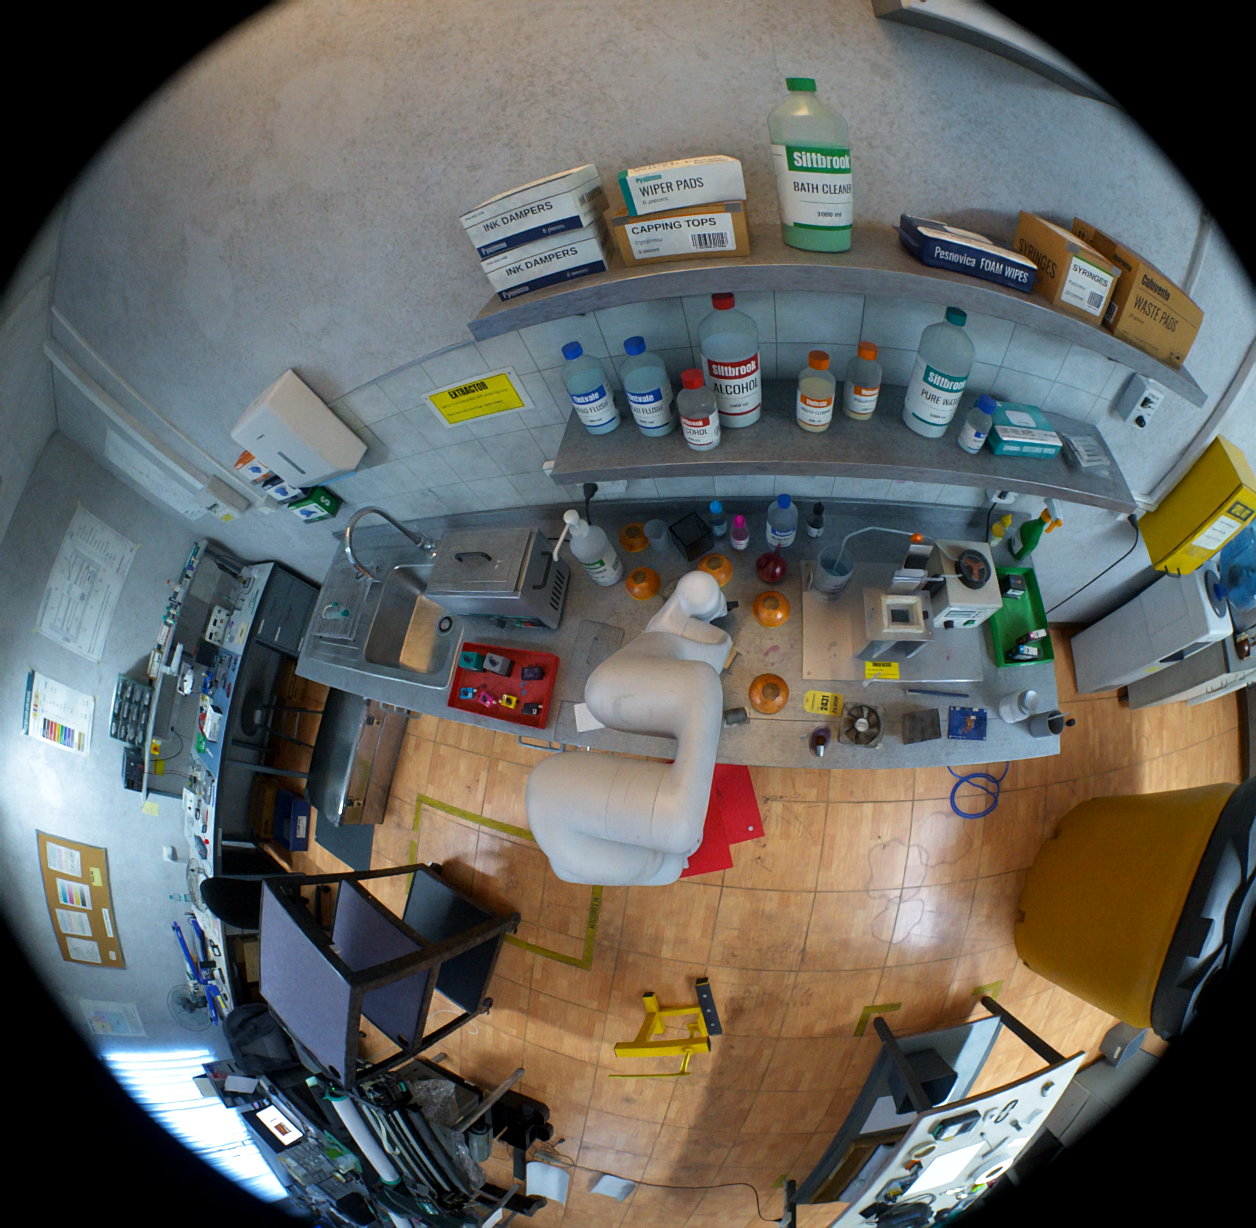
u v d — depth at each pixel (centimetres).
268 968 62.2
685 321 56.2
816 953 113.7
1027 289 21.4
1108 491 36.1
